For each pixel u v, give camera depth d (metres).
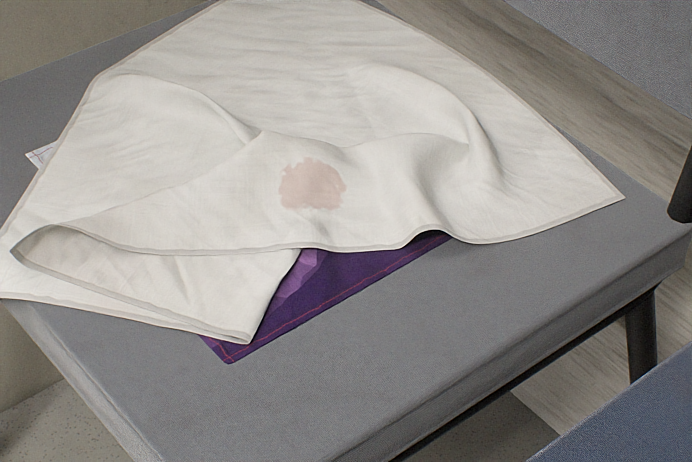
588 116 1.082
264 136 0.881
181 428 0.734
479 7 1.134
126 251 0.835
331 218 0.863
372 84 0.976
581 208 0.883
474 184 0.887
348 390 0.758
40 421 1.320
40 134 0.927
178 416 0.740
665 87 0.820
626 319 0.933
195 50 1.009
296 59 1.002
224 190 0.870
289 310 0.803
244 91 0.969
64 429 1.313
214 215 0.862
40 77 0.978
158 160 0.906
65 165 0.899
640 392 0.764
